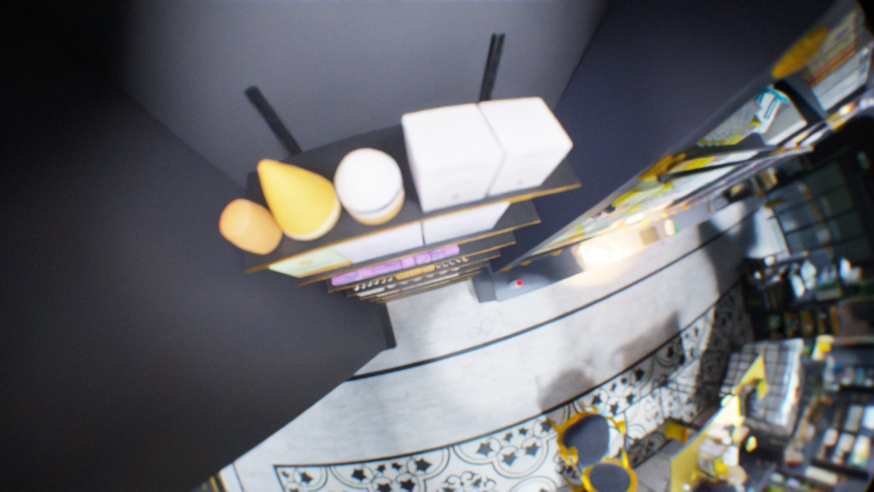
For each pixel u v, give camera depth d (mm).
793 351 981
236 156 484
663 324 2318
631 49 300
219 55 252
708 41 155
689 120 256
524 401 2184
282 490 1862
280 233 478
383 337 2051
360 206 410
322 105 450
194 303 351
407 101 512
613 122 436
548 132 371
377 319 2035
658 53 251
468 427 2129
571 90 522
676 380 2046
